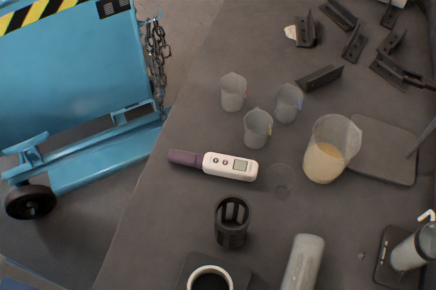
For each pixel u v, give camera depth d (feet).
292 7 3.191
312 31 2.862
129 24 3.616
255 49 2.933
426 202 2.280
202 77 2.799
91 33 3.496
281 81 2.774
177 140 2.542
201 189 2.370
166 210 2.306
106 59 3.879
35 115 4.069
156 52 4.172
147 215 2.291
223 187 2.375
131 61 4.069
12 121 3.962
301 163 2.446
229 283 1.940
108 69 4.015
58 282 4.867
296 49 2.934
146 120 4.927
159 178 2.410
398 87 2.735
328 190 2.349
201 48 2.943
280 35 3.011
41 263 4.995
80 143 4.777
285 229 2.234
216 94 2.721
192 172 2.428
